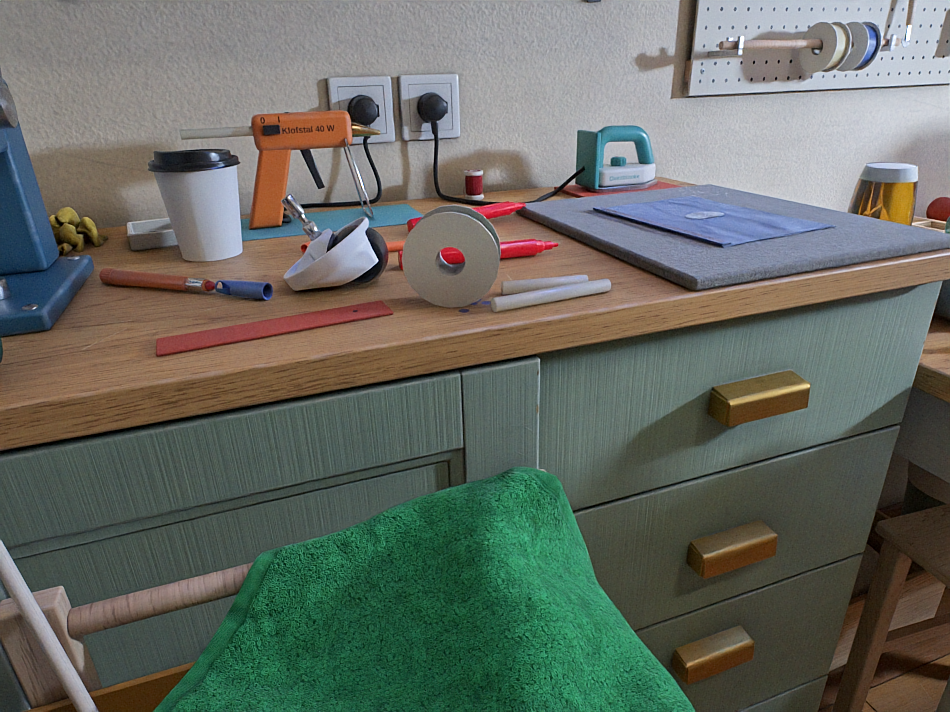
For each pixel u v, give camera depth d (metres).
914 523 0.892
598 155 0.840
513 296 0.457
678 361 0.532
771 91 1.024
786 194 1.139
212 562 0.434
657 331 0.484
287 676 0.314
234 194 0.605
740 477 0.618
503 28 0.860
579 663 0.306
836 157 1.146
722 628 0.708
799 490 0.660
